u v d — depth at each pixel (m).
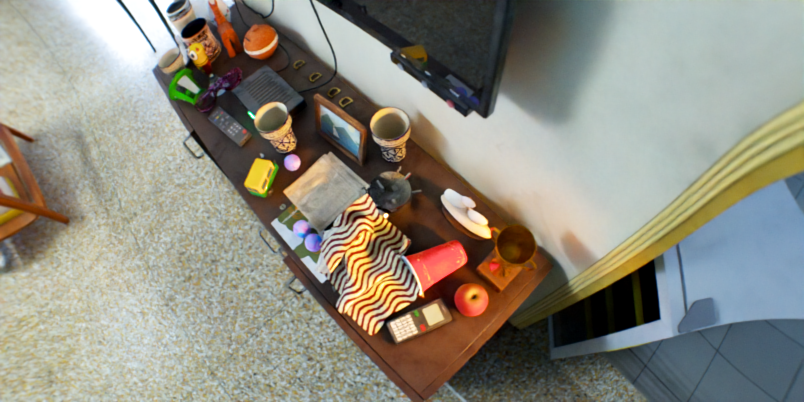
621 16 0.313
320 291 0.814
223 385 1.375
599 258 0.665
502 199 0.819
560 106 0.491
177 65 0.940
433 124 0.822
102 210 1.689
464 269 0.806
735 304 0.608
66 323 1.460
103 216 1.675
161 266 1.568
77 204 1.711
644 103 0.369
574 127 0.497
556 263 0.821
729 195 0.333
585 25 0.361
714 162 0.328
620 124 0.423
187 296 1.516
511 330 1.440
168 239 1.616
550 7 0.381
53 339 1.432
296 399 1.361
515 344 1.420
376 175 0.891
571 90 0.453
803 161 0.255
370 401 1.358
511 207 0.811
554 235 0.746
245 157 0.922
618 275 0.647
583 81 0.426
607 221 0.575
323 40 0.936
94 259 1.584
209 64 1.010
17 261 1.592
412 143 0.918
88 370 1.375
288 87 0.952
